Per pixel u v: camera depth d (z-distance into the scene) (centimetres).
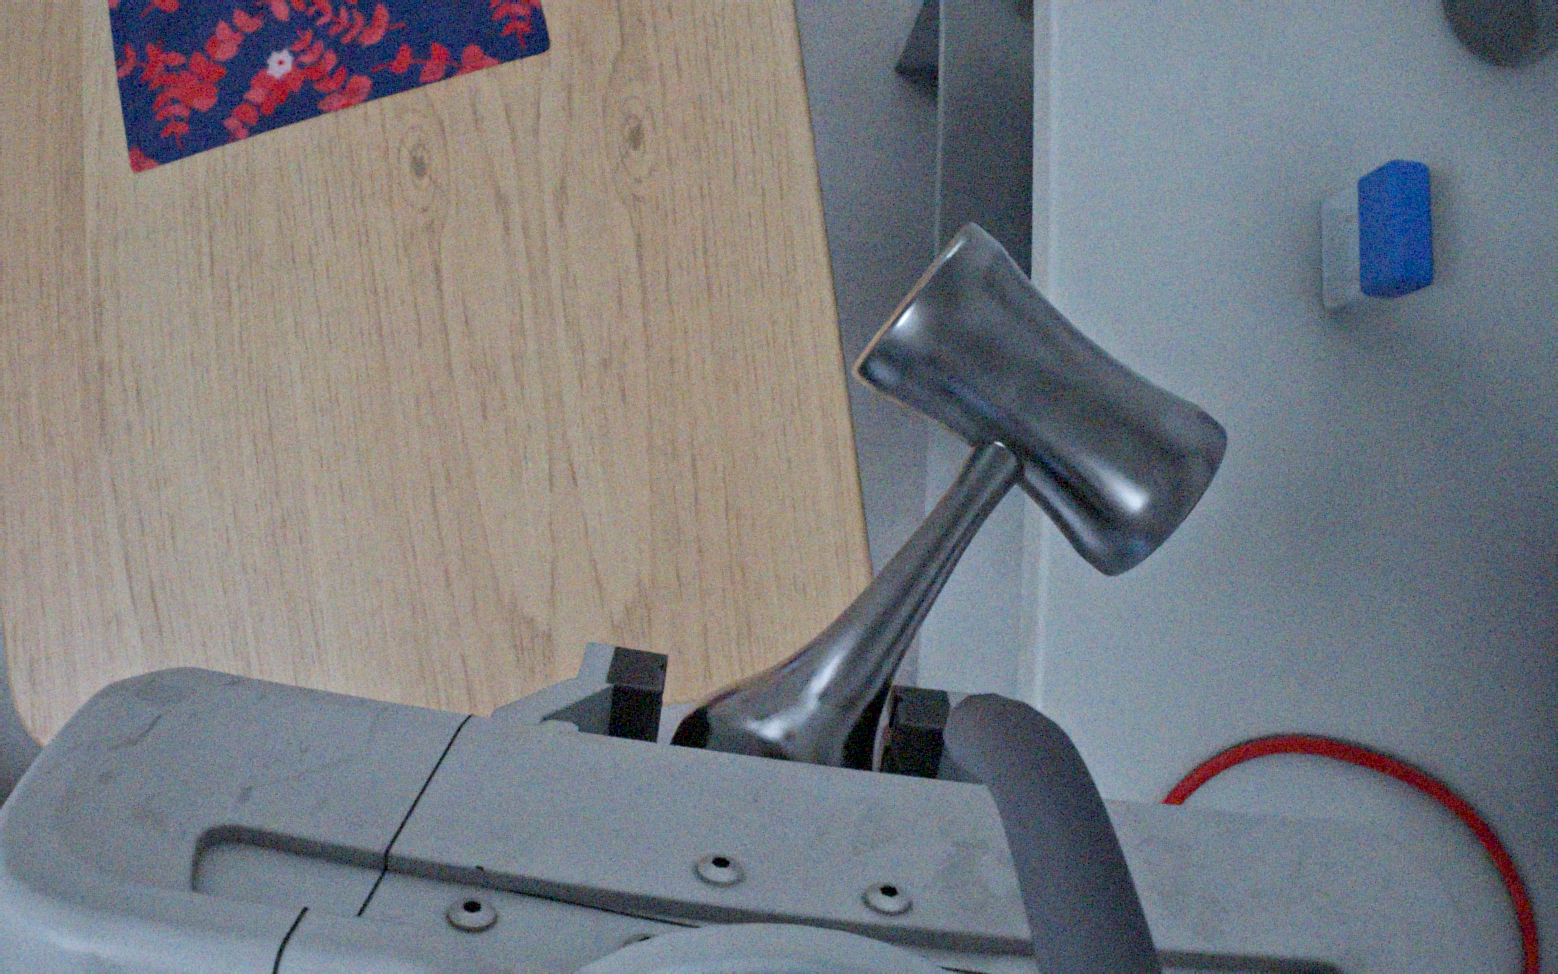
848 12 146.5
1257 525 54.9
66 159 57.7
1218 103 55.6
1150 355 55.0
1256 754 53.7
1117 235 55.1
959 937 16.0
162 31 58.1
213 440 57.5
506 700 57.6
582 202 58.7
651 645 58.0
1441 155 56.1
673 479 58.3
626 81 59.1
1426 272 48.5
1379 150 55.9
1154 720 54.3
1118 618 54.4
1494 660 55.1
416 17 58.7
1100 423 24.3
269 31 58.3
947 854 17.5
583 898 15.9
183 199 57.9
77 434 57.2
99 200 57.7
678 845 16.9
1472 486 55.4
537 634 57.8
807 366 58.8
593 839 16.8
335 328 58.0
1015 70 114.3
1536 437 55.7
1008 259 24.8
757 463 58.5
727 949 13.2
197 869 15.1
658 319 58.6
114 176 57.8
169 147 57.9
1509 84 56.5
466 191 58.5
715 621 58.1
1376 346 55.5
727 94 59.2
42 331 57.3
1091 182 55.2
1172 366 55.0
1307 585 54.8
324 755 17.5
